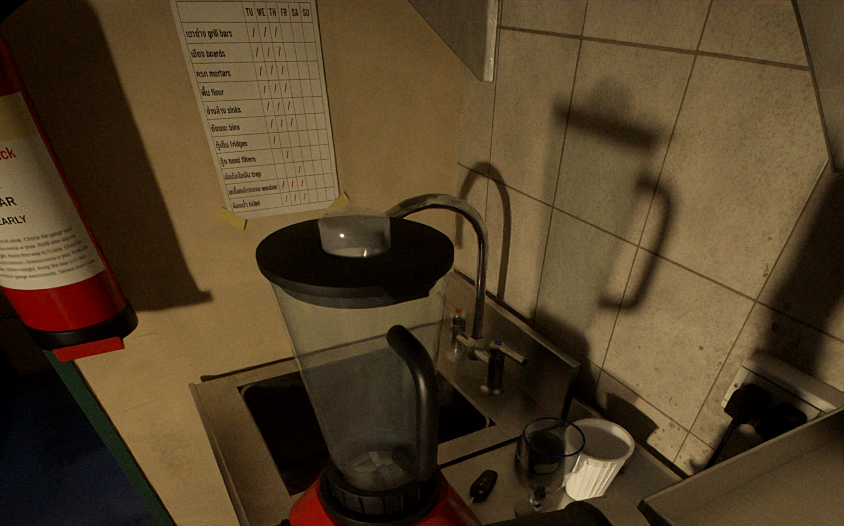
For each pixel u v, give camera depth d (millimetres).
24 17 574
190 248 838
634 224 673
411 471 420
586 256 769
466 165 946
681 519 276
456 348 1044
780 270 536
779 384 546
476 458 846
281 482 792
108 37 632
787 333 553
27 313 672
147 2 628
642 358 747
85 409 919
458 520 562
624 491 803
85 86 652
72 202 634
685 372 690
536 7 682
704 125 549
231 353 997
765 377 557
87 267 668
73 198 637
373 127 855
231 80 720
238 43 697
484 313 1013
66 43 616
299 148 818
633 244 686
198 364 978
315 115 799
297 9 704
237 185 809
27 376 2501
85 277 670
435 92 867
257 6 681
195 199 796
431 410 348
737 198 547
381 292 318
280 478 798
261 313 974
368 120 844
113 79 661
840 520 281
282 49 725
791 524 277
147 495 1109
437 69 845
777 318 557
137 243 796
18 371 2483
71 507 1903
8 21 566
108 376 908
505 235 922
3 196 570
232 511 1279
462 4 722
